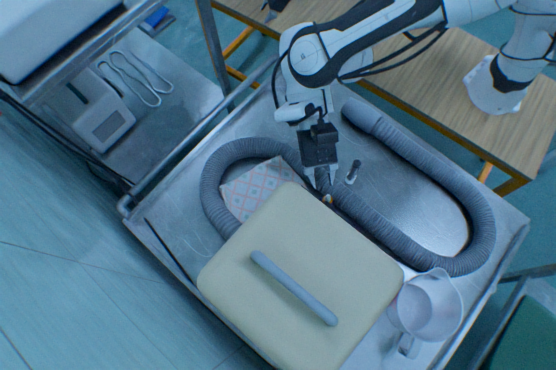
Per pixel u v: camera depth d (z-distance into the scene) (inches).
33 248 13.04
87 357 9.65
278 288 20.39
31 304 9.62
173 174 32.76
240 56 68.32
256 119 35.46
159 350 14.65
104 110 42.10
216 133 34.32
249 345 27.59
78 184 35.34
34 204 17.72
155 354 13.91
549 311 37.85
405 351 24.83
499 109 38.07
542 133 37.90
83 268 15.85
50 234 15.99
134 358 12.06
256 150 32.53
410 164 33.53
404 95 39.76
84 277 14.98
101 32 26.92
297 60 21.60
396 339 28.18
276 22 43.82
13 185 17.36
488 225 29.43
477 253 28.66
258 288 20.41
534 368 35.73
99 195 41.48
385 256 21.23
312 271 20.69
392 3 18.28
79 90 41.54
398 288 20.71
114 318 13.79
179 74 51.91
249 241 21.37
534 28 28.84
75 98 41.14
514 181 38.14
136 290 19.95
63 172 33.79
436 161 31.59
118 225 34.46
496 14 71.89
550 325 37.23
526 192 57.74
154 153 47.47
